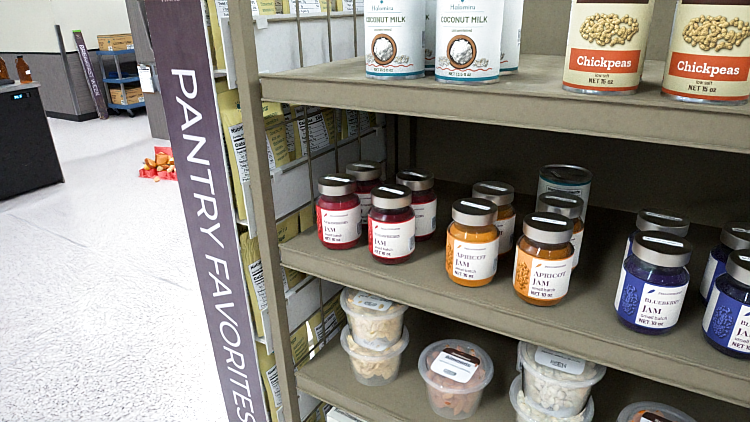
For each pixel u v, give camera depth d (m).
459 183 0.970
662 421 0.629
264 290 0.809
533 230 0.542
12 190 3.753
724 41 0.385
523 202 0.873
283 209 0.789
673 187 0.807
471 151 0.977
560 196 0.625
